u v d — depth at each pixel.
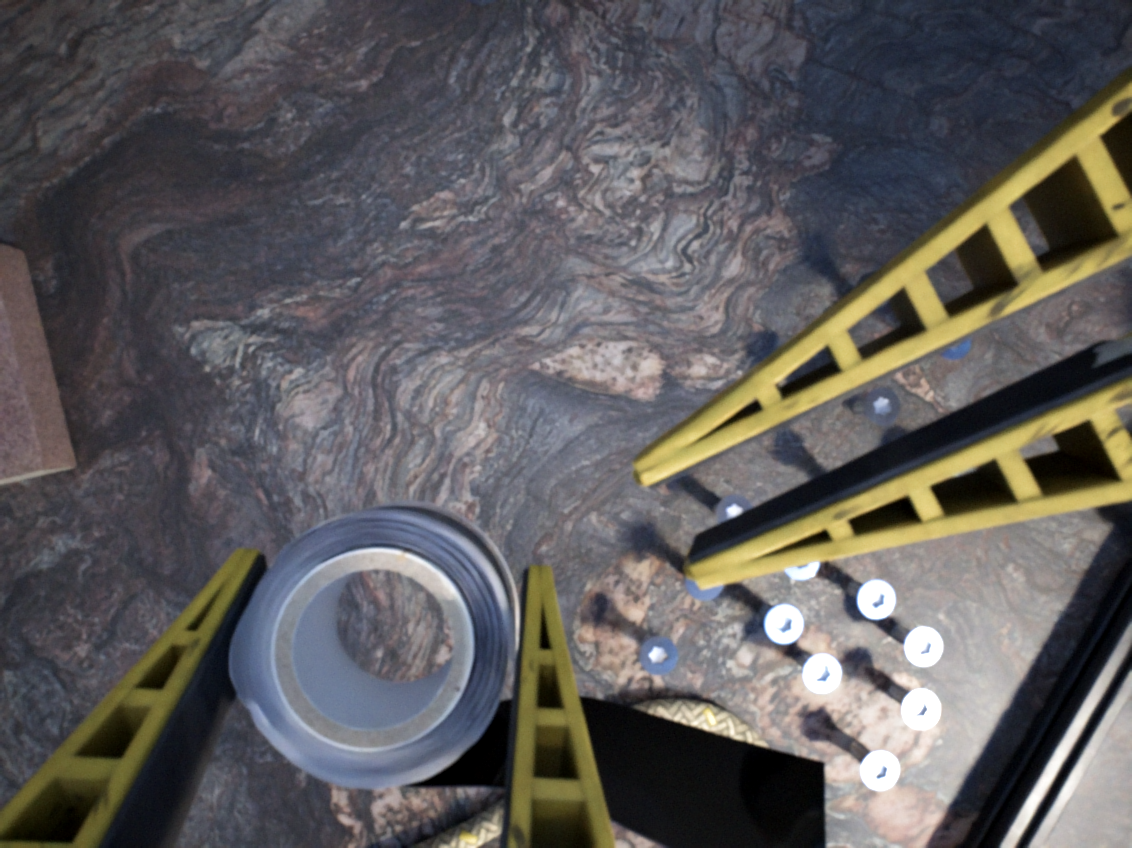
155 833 0.104
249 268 0.357
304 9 0.361
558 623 0.129
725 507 0.347
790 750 0.373
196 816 0.352
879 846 0.376
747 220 0.375
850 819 0.375
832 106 0.379
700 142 0.374
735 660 0.372
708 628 0.371
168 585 0.353
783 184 0.376
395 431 0.361
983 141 0.384
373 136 0.362
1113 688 0.366
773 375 0.106
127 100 0.354
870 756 0.350
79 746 0.102
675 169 0.373
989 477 0.112
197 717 0.115
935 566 0.380
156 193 0.355
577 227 0.369
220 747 0.354
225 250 0.357
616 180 0.370
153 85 0.355
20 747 0.347
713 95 0.374
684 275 0.372
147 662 0.115
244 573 0.134
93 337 0.352
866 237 0.379
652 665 0.344
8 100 0.350
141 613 0.352
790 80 0.377
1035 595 0.383
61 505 0.350
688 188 0.373
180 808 0.111
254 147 0.358
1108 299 0.388
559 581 0.366
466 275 0.365
